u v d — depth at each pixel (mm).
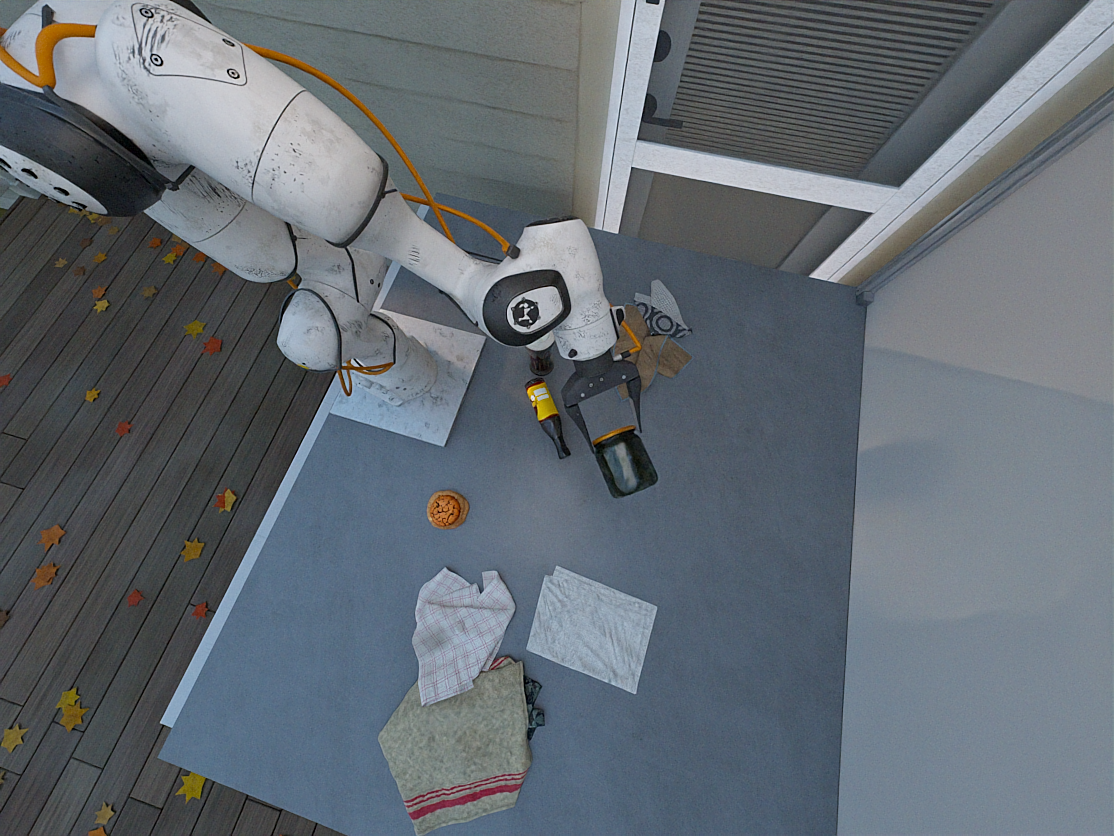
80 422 1863
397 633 808
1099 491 481
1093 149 597
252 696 778
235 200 449
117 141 301
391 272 1083
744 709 759
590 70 955
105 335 2005
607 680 770
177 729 764
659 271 1068
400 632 808
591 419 942
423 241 469
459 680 745
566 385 576
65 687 1532
